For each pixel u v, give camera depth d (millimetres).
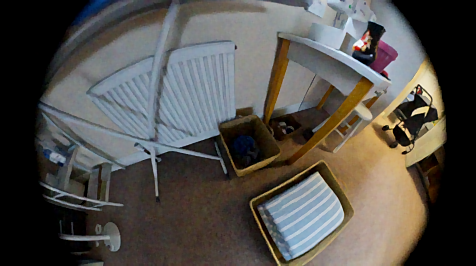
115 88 258
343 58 219
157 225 495
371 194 583
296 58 416
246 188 681
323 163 629
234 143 736
